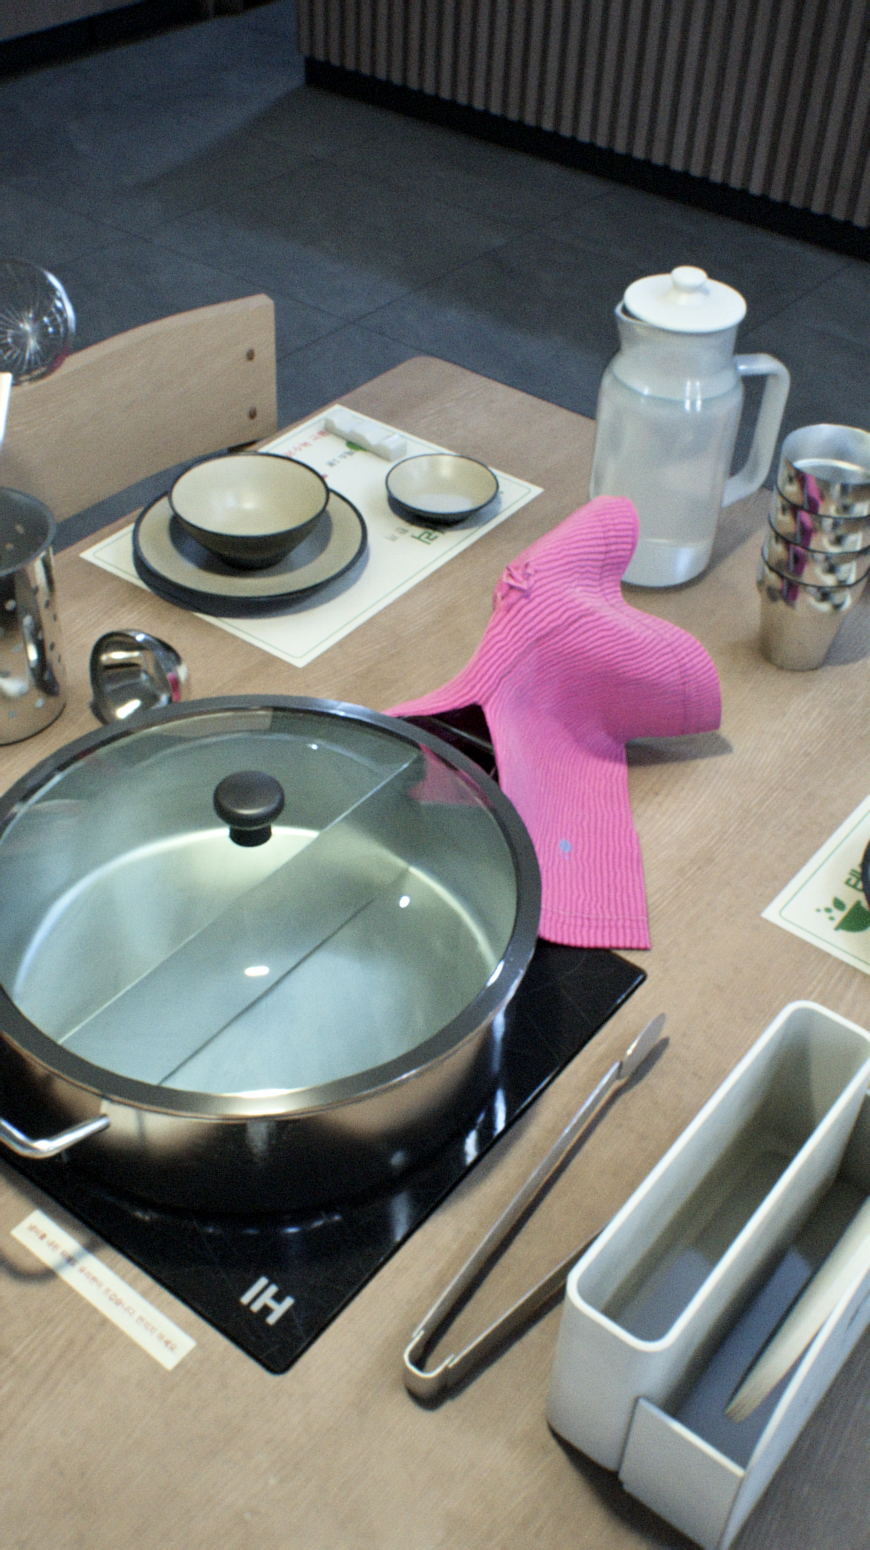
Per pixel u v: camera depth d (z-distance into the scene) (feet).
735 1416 2.059
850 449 3.397
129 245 10.863
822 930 2.967
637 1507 2.146
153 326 4.233
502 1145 2.578
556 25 11.622
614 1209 2.496
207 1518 2.112
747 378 9.769
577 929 2.928
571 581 3.004
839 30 10.410
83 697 3.395
